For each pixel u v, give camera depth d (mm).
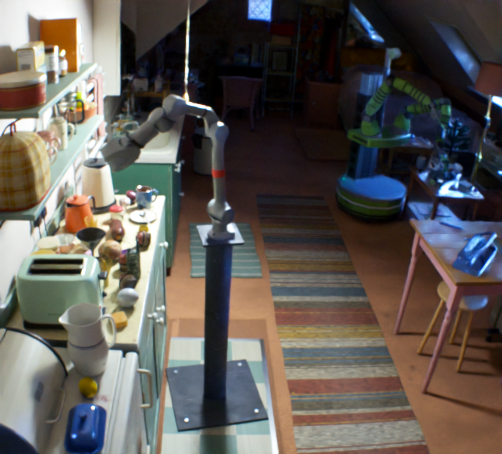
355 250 4104
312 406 2620
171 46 7155
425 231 2759
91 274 1607
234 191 4944
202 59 7284
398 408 2624
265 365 2882
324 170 5600
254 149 6040
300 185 5182
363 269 3859
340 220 4555
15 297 1732
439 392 2740
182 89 5443
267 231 4274
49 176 1590
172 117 1785
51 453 1221
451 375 2866
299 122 7190
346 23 6883
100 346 1452
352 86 6423
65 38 1858
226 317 2380
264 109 7684
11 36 1570
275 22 6725
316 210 4688
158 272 2367
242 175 5309
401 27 6611
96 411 1314
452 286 2422
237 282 3602
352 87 6418
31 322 1615
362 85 4322
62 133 1874
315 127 7032
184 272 3666
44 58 1677
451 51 5267
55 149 1703
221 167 2039
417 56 7097
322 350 3020
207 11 6947
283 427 2489
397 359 2982
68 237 2106
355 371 2872
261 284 3600
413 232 4454
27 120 1832
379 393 2721
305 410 2593
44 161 1514
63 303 1592
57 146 1885
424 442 2414
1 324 1590
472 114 6198
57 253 1912
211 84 7474
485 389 2761
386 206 4427
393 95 6307
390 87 3848
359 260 3971
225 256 2211
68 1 2196
